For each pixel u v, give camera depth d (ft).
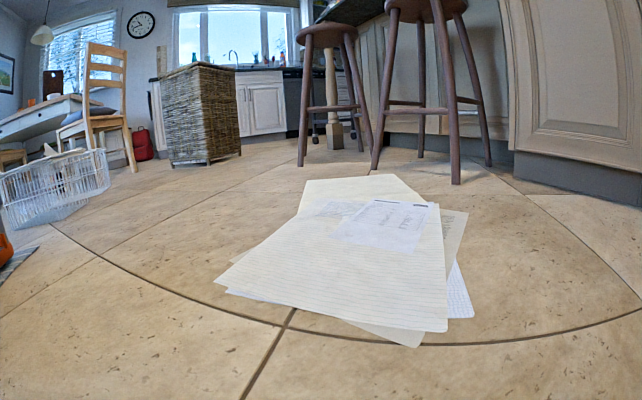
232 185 2.738
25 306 0.473
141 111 7.998
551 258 0.877
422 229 1.351
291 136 10.034
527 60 1.659
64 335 0.463
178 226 1.604
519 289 0.752
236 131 5.272
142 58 7.433
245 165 4.098
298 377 0.542
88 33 5.472
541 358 0.442
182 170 4.293
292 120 9.650
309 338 0.685
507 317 0.640
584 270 0.719
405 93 4.221
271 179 2.885
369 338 0.674
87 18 5.267
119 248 1.234
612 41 0.885
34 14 2.994
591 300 0.552
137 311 0.726
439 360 0.551
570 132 1.499
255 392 0.485
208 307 0.812
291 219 1.633
